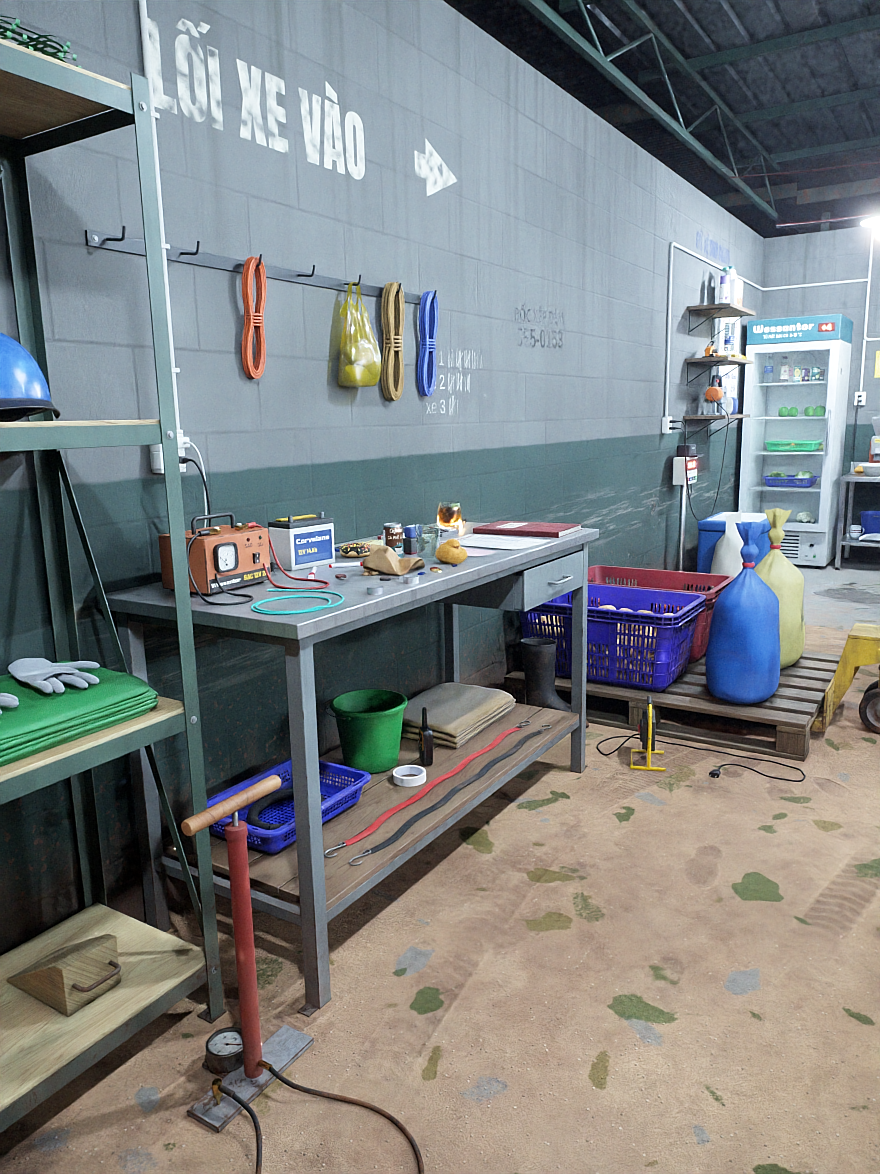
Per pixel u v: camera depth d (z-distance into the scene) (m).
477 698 2.903
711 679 3.229
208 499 2.057
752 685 3.146
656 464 5.165
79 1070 1.511
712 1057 1.650
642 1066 1.631
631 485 4.827
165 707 1.650
